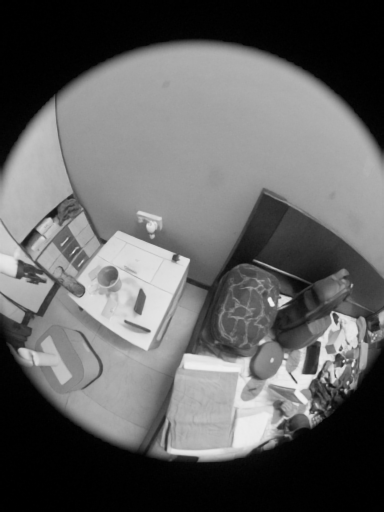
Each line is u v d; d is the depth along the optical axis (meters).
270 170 0.410
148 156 0.521
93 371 0.551
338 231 0.425
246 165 0.433
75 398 0.379
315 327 0.424
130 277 0.663
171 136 0.427
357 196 0.274
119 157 0.553
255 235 0.553
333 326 0.640
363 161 0.169
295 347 0.453
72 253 0.973
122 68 0.159
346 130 0.142
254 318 0.444
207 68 0.177
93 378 0.551
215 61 0.146
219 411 0.308
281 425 0.221
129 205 0.805
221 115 0.319
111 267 0.574
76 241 1.015
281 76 0.124
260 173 0.435
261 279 0.506
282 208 0.433
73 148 0.537
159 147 0.476
